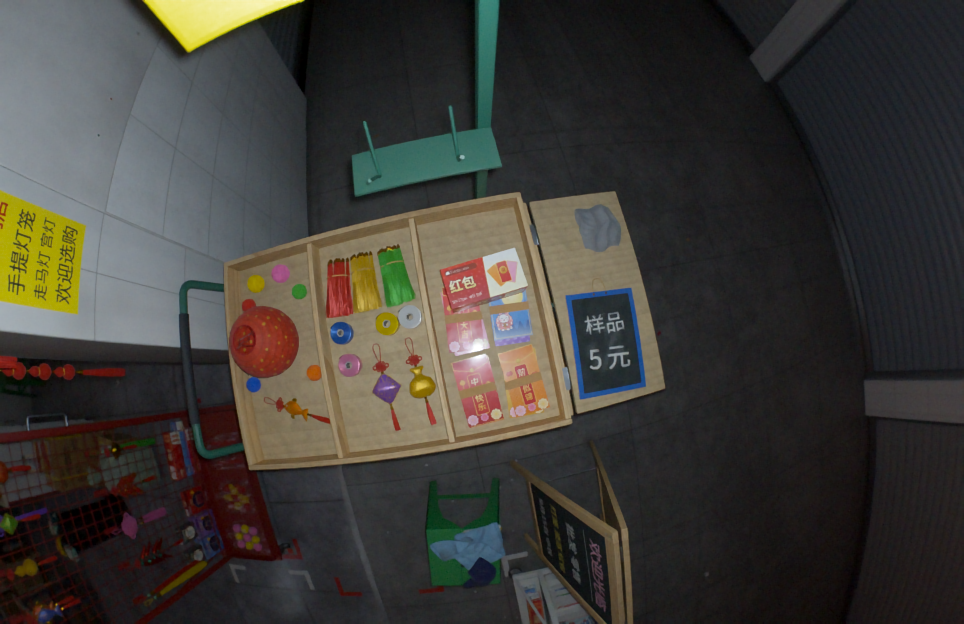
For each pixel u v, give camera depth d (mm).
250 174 1157
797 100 1693
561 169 1745
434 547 1073
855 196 1460
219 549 1302
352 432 841
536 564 1469
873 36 771
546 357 863
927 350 990
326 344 847
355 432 841
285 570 1458
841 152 1467
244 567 1451
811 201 1735
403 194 1732
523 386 841
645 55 1885
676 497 1501
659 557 1452
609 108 1807
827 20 1040
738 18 1860
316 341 819
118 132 489
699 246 1684
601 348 858
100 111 418
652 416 1566
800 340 1601
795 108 1747
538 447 1557
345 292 856
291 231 1506
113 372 588
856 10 779
